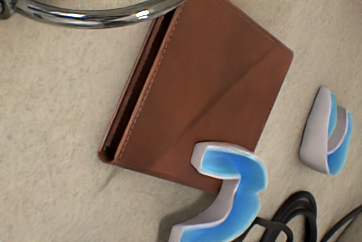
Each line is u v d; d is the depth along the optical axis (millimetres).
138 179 426
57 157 364
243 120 475
